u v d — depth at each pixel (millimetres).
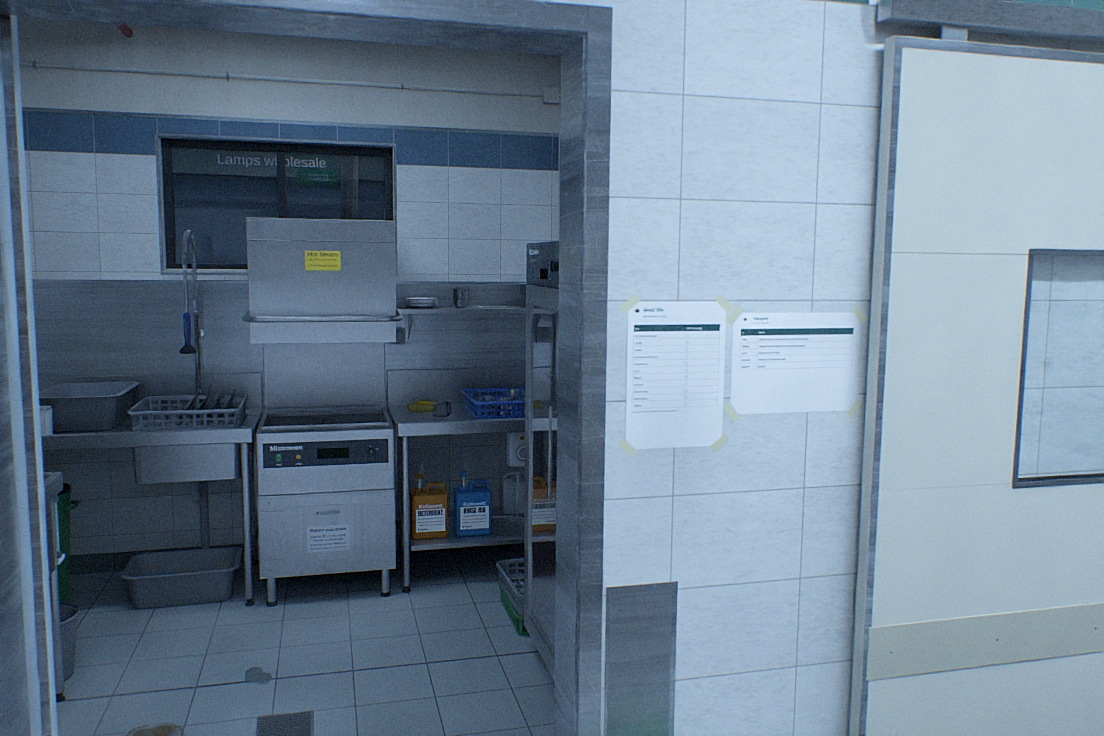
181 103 4590
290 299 4124
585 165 1681
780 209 1806
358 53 4783
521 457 4585
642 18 1688
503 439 5229
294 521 4257
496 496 5258
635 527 1805
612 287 1734
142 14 1549
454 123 4955
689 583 1851
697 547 1846
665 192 1739
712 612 1872
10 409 1632
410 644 3888
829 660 1961
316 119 4767
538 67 5038
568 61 1766
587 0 1657
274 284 4099
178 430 4104
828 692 1970
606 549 1794
